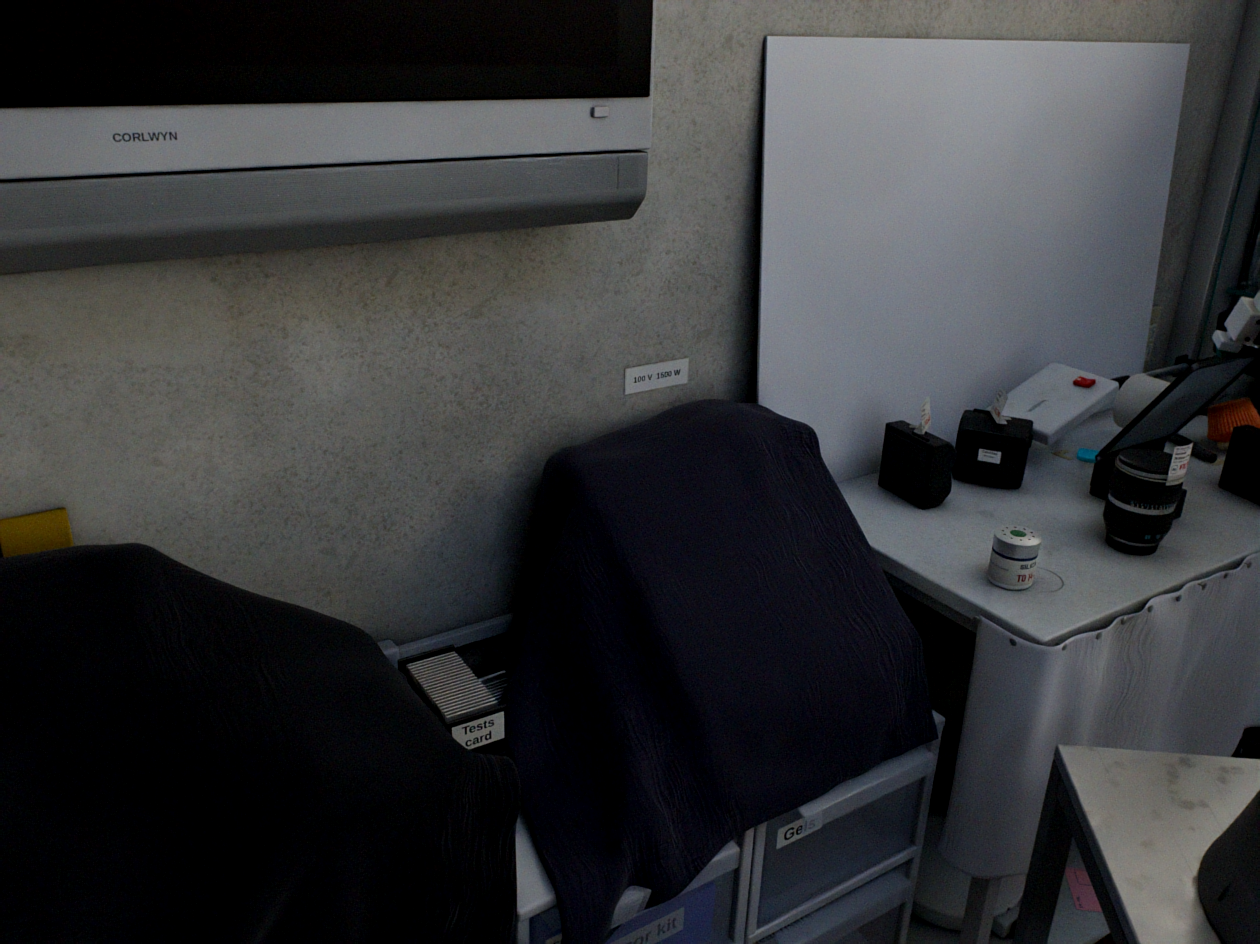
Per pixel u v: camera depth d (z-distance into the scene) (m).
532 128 1.001
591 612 1.114
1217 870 0.880
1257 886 0.830
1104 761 1.049
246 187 0.881
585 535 1.128
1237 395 2.052
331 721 0.878
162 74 0.815
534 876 1.004
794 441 1.273
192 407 1.012
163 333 0.975
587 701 1.097
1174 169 1.752
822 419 1.431
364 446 1.123
